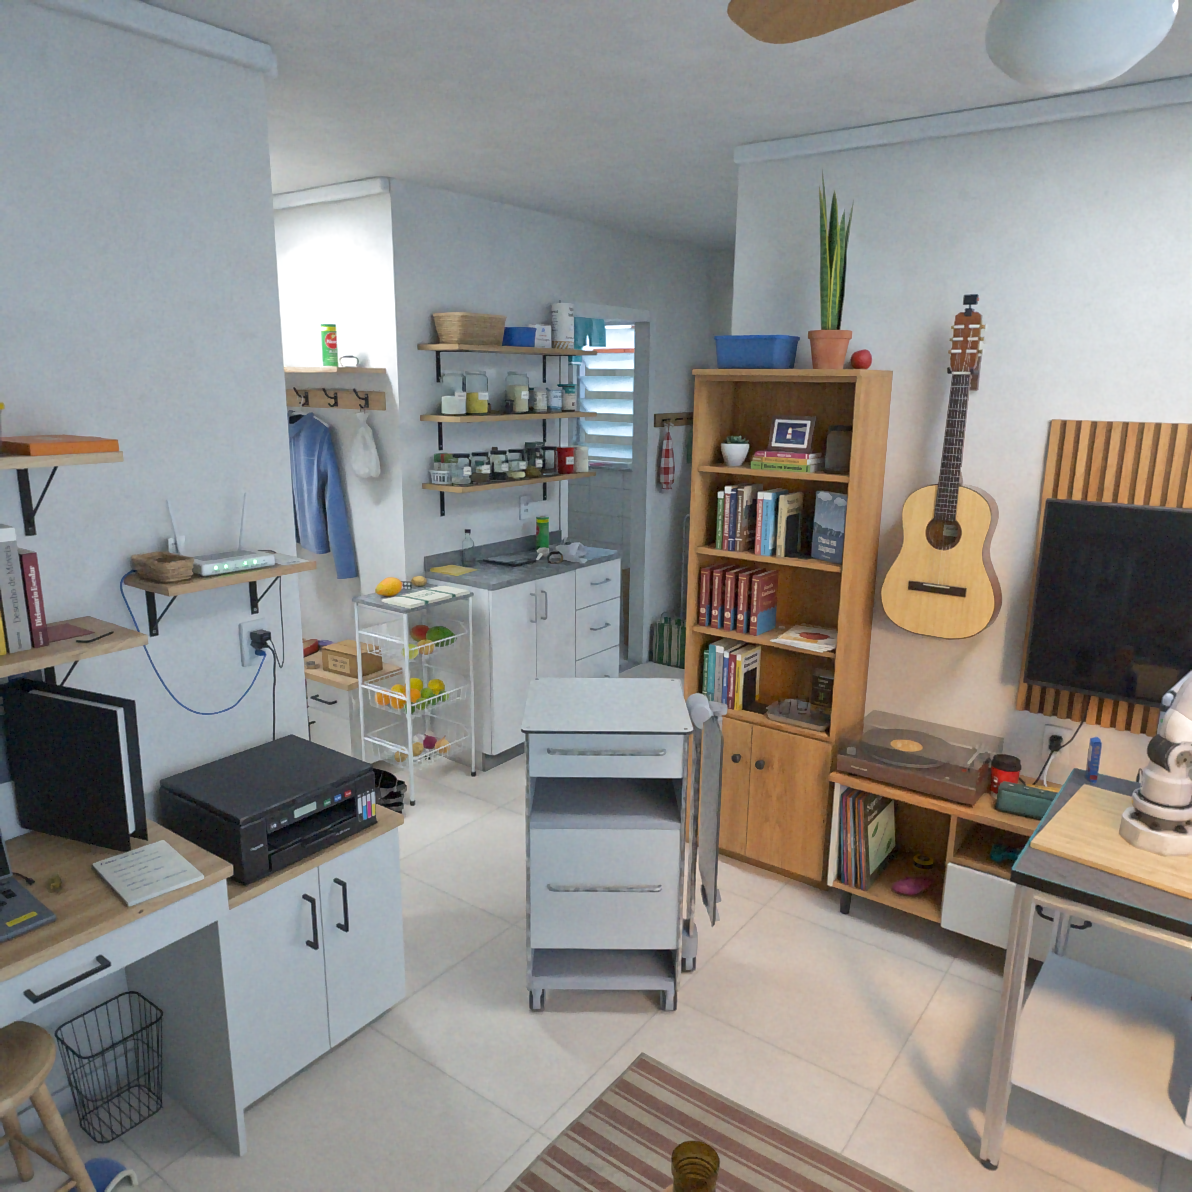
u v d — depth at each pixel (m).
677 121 2.872
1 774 2.011
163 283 2.149
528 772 2.423
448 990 2.714
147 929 1.831
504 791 4.021
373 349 3.960
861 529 2.991
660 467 5.598
